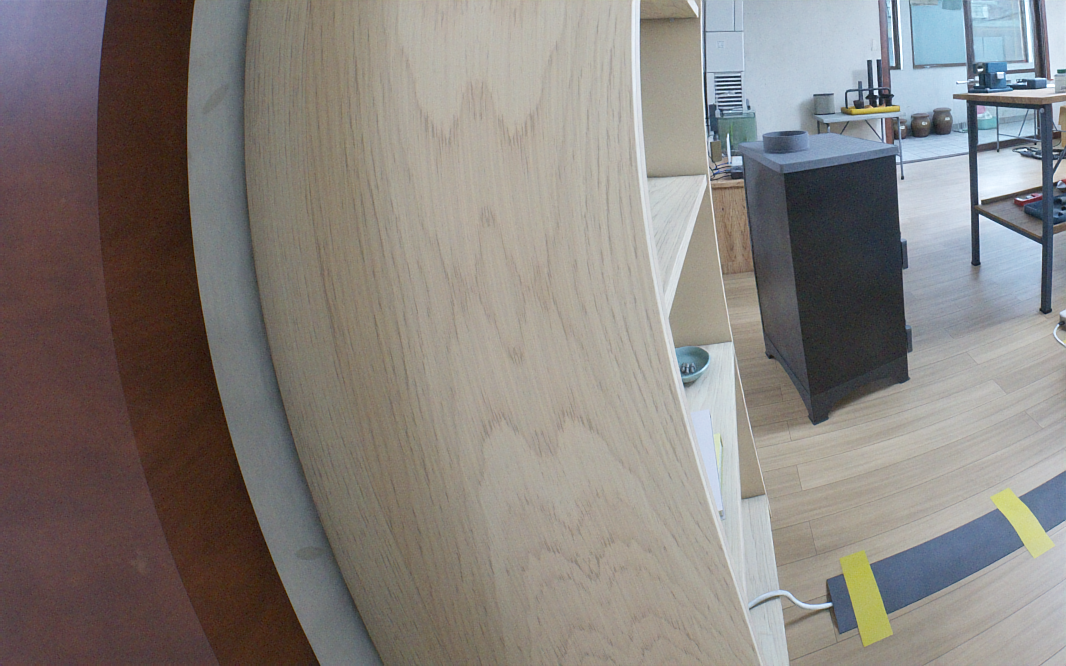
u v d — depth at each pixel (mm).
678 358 491
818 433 774
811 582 414
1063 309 1251
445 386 136
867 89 3570
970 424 785
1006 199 1739
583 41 190
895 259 992
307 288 113
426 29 155
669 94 571
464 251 153
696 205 436
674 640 150
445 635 101
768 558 413
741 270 1677
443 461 126
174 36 81
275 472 86
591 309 176
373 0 143
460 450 131
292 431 96
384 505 107
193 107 89
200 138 91
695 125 582
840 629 342
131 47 66
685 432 183
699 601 162
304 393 102
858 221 941
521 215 168
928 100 5938
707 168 582
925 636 332
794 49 3667
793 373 899
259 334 100
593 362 171
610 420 169
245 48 114
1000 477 619
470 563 118
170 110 79
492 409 144
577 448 158
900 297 989
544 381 159
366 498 104
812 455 703
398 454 117
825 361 846
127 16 65
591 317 175
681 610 157
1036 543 461
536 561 133
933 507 562
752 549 425
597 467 160
